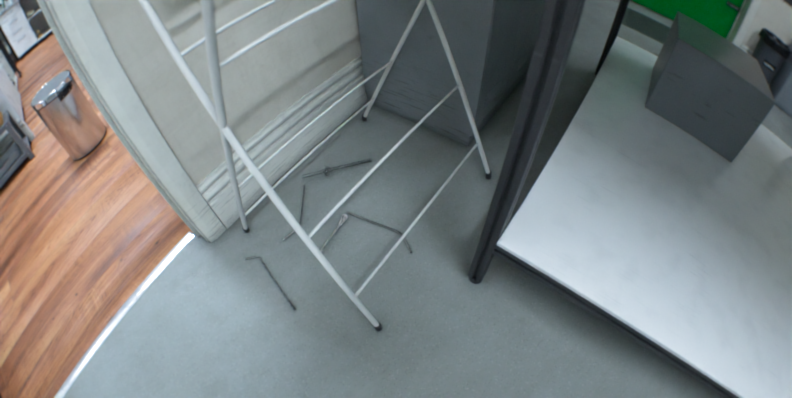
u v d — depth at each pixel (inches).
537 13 42.97
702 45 28.65
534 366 30.27
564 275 25.63
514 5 33.72
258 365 30.71
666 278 24.93
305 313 33.75
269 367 30.64
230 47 28.31
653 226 27.88
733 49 30.20
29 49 109.61
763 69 57.50
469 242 37.92
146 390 28.35
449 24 33.45
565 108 50.98
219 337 32.13
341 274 36.10
